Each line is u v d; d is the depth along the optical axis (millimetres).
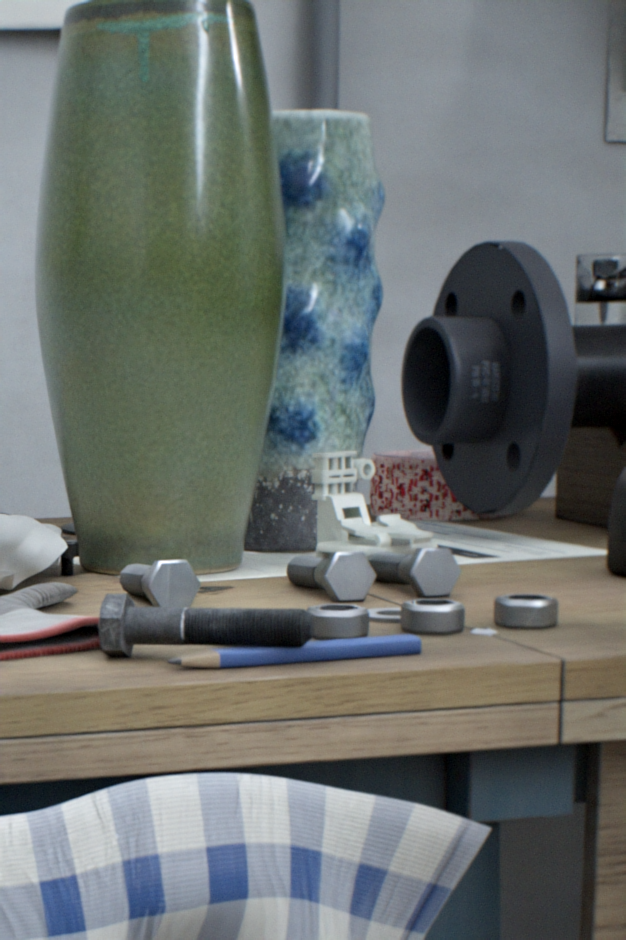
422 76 1458
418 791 844
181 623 796
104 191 1004
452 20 1455
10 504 1448
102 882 690
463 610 858
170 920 694
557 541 1180
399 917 744
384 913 740
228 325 1014
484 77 1469
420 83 1458
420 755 841
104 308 1013
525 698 792
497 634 853
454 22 1456
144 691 755
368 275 1123
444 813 736
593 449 1251
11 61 1389
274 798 717
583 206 1505
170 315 1005
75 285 1021
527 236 1500
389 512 1323
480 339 1156
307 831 717
